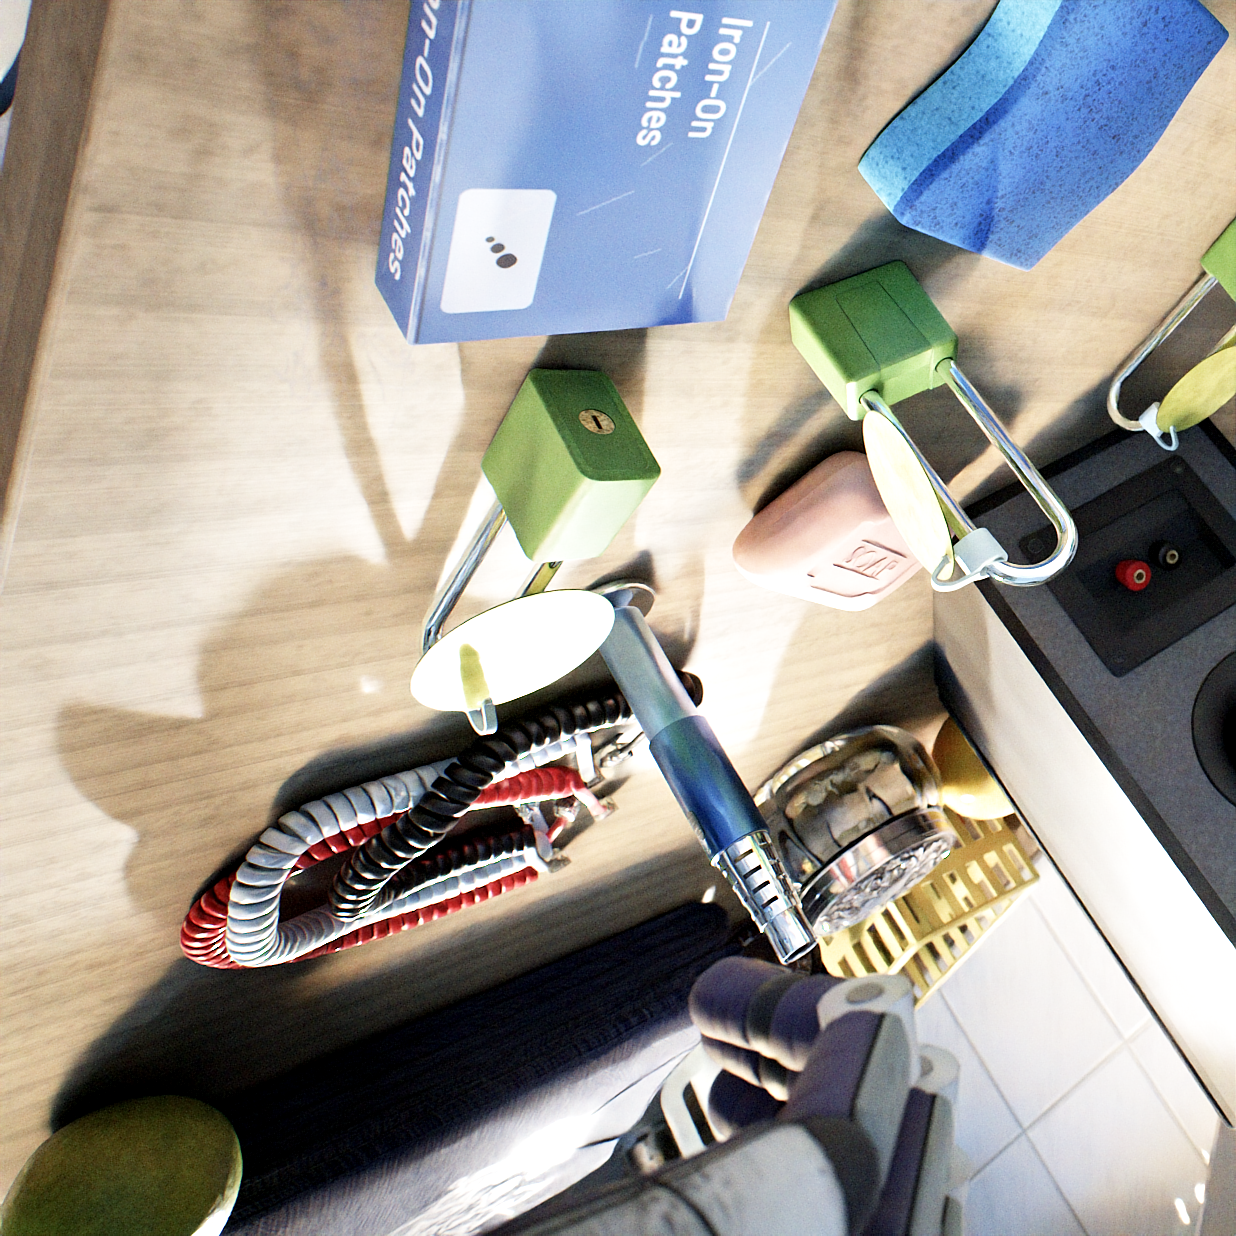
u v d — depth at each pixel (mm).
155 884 379
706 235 291
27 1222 414
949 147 324
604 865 584
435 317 259
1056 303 461
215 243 241
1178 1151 872
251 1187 500
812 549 428
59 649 290
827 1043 166
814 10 262
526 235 258
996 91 324
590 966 640
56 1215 413
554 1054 600
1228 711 518
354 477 308
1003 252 367
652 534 407
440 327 262
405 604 356
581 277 276
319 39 225
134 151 219
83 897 362
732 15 250
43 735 307
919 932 787
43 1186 418
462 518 344
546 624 338
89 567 278
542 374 315
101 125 213
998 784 666
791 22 260
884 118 332
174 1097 456
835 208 346
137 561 285
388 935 499
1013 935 951
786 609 507
